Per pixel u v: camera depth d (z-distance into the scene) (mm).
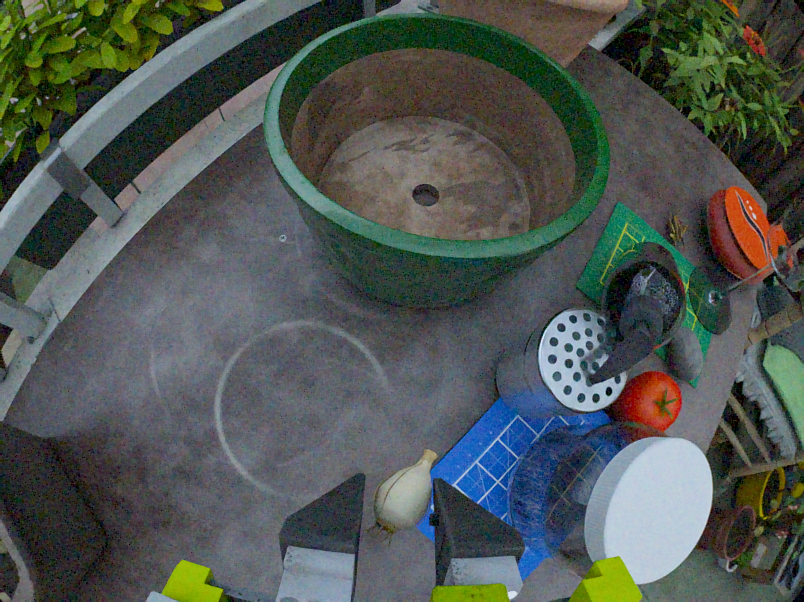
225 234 342
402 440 293
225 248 338
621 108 437
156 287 322
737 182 421
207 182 361
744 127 517
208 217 347
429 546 266
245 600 96
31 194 242
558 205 280
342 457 287
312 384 304
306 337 316
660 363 323
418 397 305
